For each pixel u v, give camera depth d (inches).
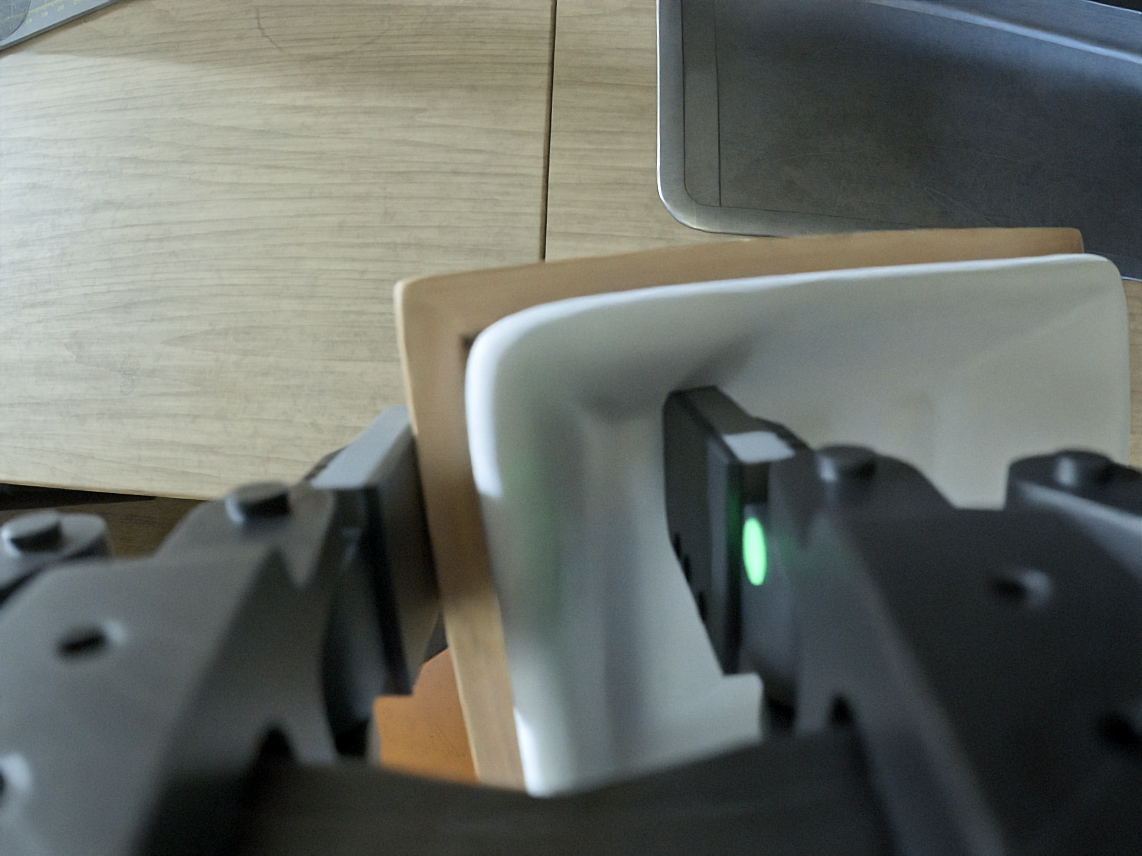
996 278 3.39
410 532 2.84
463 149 10.76
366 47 10.88
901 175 12.05
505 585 2.79
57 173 10.77
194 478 10.45
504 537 2.74
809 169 12.05
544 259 10.72
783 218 10.64
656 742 4.22
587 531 3.89
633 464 4.01
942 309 3.35
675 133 10.72
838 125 12.10
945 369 4.68
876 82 12.17
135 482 10.44
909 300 3.21
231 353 10.57
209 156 10.77
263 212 10.70
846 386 4.37
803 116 12.11
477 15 10.91
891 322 3.32
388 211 10.70
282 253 10.66
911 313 3.29
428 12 10.92
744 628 2.50
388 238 10.67
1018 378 4.48
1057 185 12.07
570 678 2.99
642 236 10.68
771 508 2.12
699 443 2.87
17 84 10.89
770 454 2.45
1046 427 4.40
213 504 2.15
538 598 2.80
